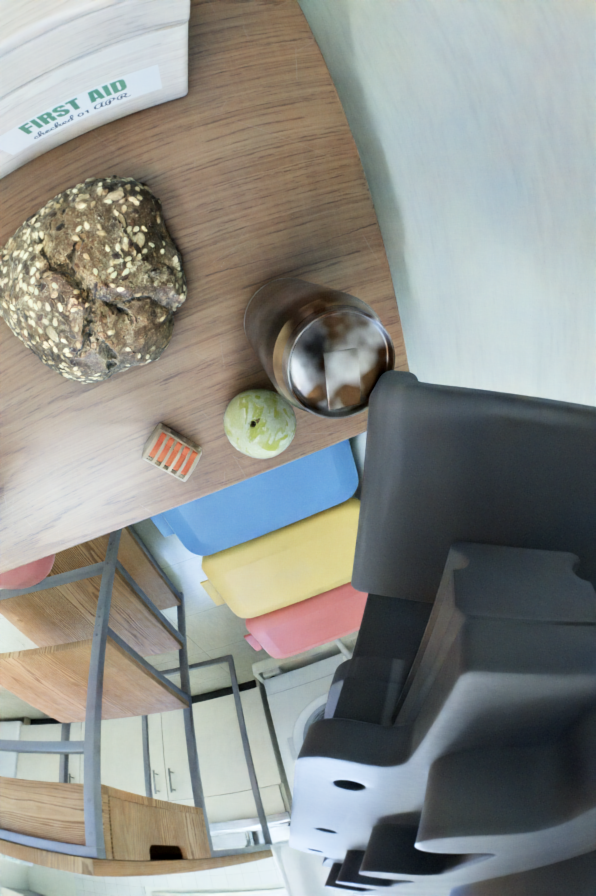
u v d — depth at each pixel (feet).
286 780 4.227
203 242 0.632
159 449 0.769
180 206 0.587
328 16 0.455
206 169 0.561
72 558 3.462
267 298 0.565
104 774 4.420
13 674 2.304
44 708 2.675
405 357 0.847
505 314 0.576
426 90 0.422
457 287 0.683
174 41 0.273
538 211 0.385
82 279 0.503
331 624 2.892
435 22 0.282
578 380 0.460
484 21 0.216
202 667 5.185
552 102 0.241
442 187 0.558
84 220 0.478
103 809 1.208
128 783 4.262
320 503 2.191
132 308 0.578
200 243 0.632
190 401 0.785
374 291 0.752
